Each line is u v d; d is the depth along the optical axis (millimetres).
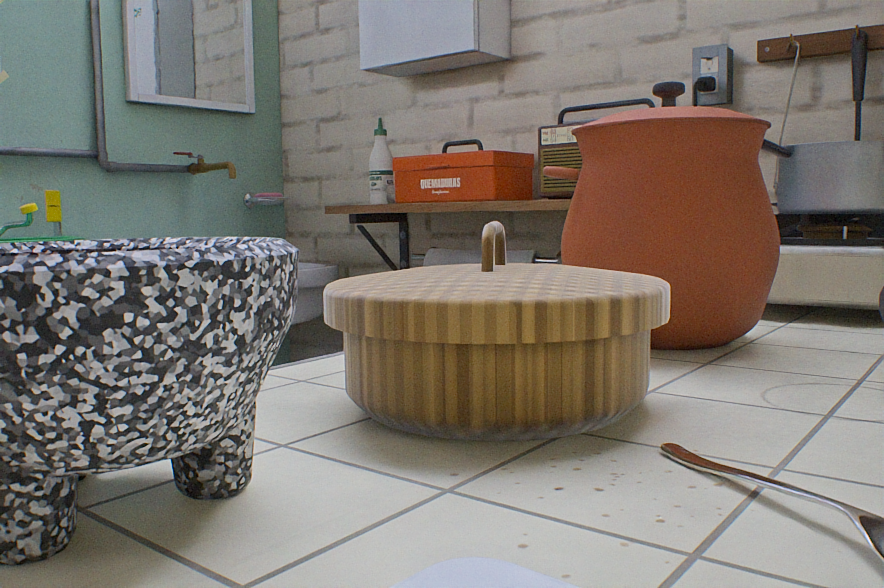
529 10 1768
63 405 242
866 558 256
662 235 600
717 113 605
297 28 2259
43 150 1757
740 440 392
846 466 348
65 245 374
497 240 488
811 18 1399
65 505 269
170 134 2046
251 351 283
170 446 273
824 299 775
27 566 261
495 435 396
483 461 369
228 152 2198
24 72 1734
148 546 277
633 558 262
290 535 287
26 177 1755
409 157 1767
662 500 314
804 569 250
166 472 359
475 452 383
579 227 655
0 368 230
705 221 596
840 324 766
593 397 398
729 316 618
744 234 602
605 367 401
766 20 1450
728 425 420
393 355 404
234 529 292
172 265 245
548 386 387
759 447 380
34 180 1770
